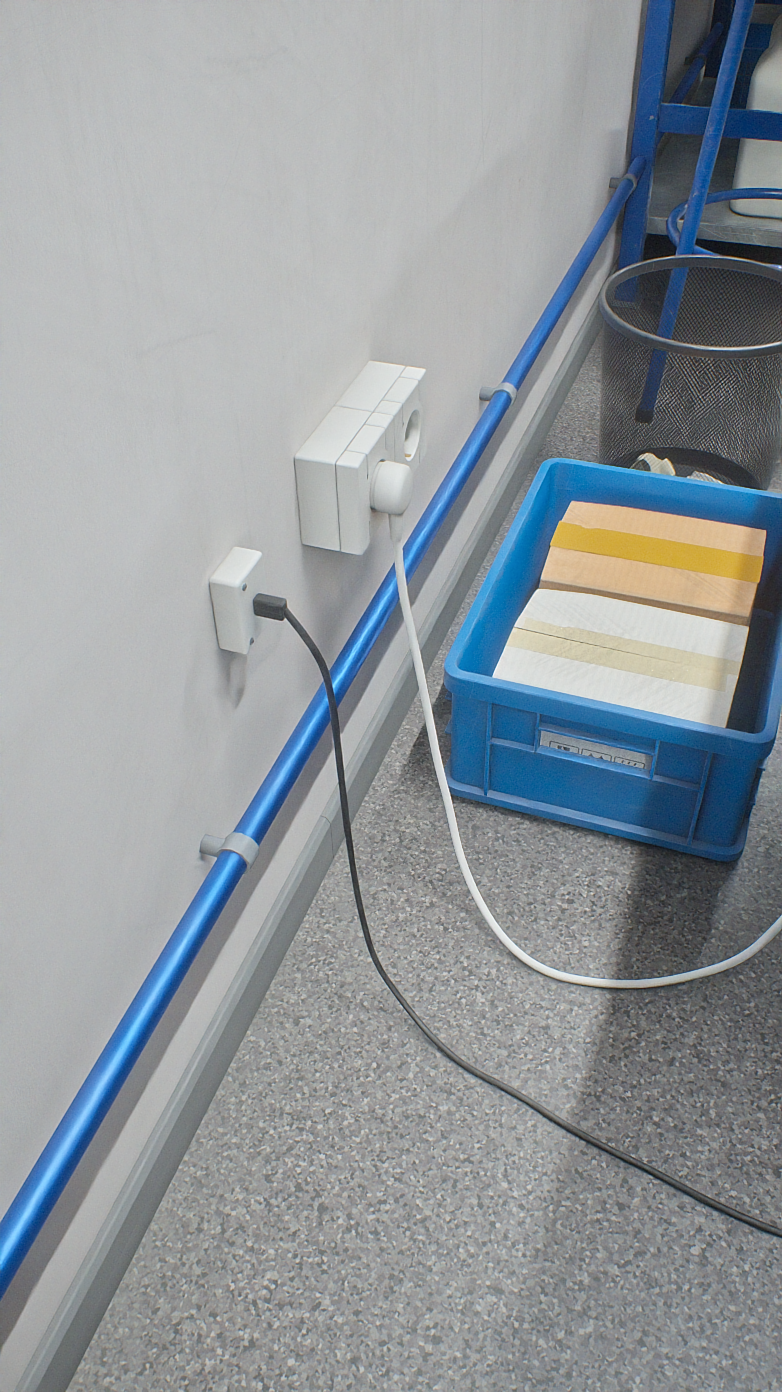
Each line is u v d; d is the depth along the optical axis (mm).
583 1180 891
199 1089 913
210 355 689
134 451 630
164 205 605
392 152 897
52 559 578
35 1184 648
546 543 1402
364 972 1033
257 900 976
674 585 1200
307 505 866
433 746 1015
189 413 680
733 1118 925
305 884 1060
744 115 1778
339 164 807
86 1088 690
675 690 1082
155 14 561
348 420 876
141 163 577
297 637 930
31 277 515
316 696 940
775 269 1419
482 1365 798
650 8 1717
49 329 535
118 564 640
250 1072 964
